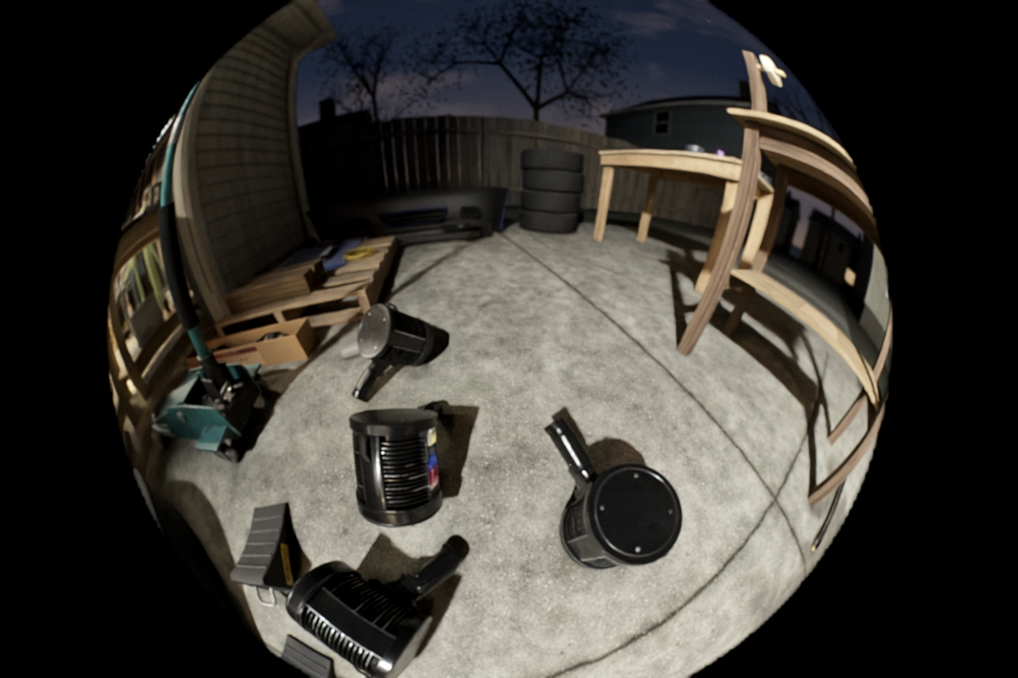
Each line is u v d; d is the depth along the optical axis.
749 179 0.322
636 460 0.401
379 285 0.977
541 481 0.382
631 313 0.887
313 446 0.402
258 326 0.790
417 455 0.287
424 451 0.289
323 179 3.109
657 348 0.700
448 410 0.514
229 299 0.600
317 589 0.124
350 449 0.412
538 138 3.767
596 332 0.773
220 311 0.797
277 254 1.356
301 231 1.725
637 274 1.281
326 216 1.645
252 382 0.425
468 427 0.479
